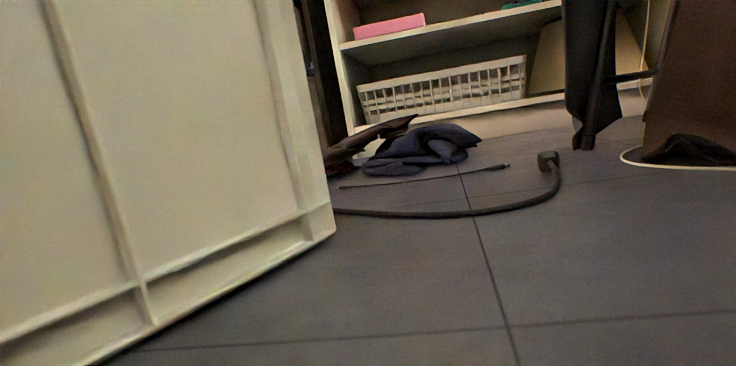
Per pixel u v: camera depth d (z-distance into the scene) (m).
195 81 0.298
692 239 0.271
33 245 0.214
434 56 1.627
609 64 0.737
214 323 0.271
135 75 0.262
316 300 0.280
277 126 0.367
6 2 0.209
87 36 0.239
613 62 0.774
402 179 0.724
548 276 0.255
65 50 0.223
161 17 0.278
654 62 1.208
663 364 0.161
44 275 0.218
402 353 0.201
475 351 0.192
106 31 0.248
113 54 0.251
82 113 0.232
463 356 0.190
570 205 0.396
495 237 0.343
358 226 0.457
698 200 0.346
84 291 0.233
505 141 1.036
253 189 0.342
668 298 0.207
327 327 0.240
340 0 1.299
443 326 0.219
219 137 0.315
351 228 0.453
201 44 0.303
